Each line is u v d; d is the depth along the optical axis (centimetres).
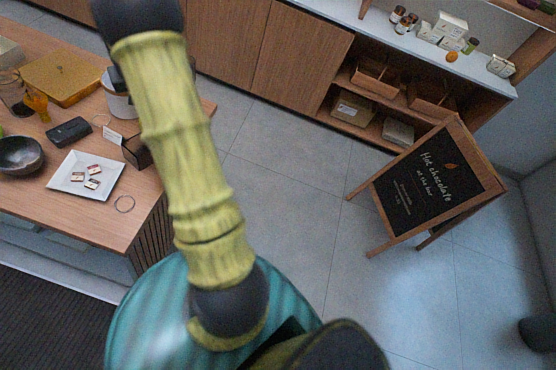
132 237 87.6
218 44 215.8
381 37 181.7
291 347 39.8
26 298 138.6
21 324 133.2
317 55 201.9
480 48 206.4
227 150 214.5
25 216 83.2
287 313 56.3
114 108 105.0
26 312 135.9
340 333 34.1
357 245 200.5
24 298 138.4
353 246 199.3
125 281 141.8
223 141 217.9
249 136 227.0
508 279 218.4
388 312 180.9
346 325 34.9
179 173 35.8
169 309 51.5
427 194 164.7
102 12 31.6
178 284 54.0
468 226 236.3
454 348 179.6
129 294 51.7
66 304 141.4
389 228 183.6
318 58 203.4
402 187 178.9
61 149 96.4
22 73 102.6
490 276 215.6
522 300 211.6
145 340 48.3
